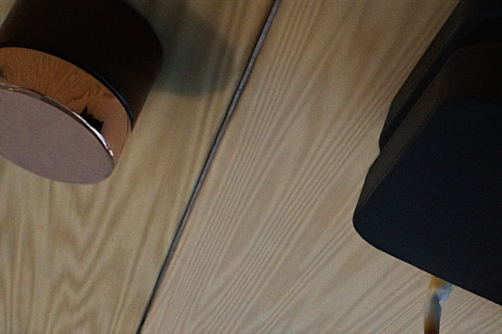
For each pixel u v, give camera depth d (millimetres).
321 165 409
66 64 336
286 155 411
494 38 269
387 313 516
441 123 271
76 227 547
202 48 363
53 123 343
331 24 328
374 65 340
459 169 284
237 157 425
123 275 588
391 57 333
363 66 342
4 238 597
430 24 312
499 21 271
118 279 596
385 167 308
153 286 590
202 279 554
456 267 335
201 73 378
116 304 636
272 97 377
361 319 533
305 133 392
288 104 378
